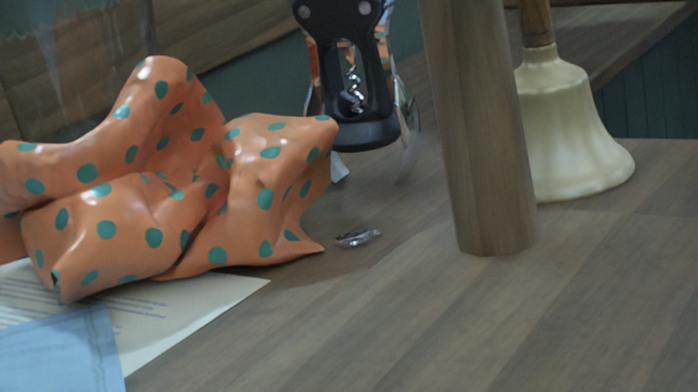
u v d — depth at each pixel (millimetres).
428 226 586
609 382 358
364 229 597
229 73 1795
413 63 2163
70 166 548
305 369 398
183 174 631
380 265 471
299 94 1948
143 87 568
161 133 611
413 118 637
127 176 554
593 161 594
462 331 406
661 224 463
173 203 557
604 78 1934
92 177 554
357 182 667
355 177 676
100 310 550
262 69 1862
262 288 547
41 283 599
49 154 548
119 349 509
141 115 564
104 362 497
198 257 556
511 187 456
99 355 504
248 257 556
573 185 586
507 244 459
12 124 1420
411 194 633
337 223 611
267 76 1874
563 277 433
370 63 628
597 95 2013
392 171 675
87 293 539
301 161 566
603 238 460
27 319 558
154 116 572
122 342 516
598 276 429
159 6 1625
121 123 557
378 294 446
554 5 1159
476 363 383
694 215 544
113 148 555
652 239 451
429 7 445
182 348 501
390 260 475
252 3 1796
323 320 432
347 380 386
